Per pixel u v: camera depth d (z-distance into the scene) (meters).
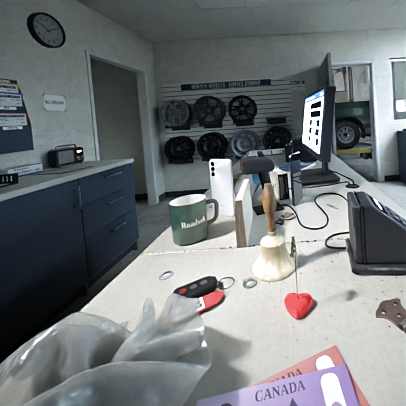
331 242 0.509
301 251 0.483
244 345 0.290
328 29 3.796
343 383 0.239
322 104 0.831
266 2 2.770
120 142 3.880
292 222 0.617
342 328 0.304
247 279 0.406
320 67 3.895
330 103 0.814
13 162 1.793
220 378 0.255
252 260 0.463
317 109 0.912
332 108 0.815
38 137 1.985
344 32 3.914
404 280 0.382
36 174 1.745
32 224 1.391
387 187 3.692
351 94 14.396
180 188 3.931
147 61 3.675
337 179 0.941
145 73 3.579
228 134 3.903
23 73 1.905
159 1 2.586
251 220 0.632
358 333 0.296
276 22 3.375
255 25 3.425
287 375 0.250
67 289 1.575
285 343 0.289
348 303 0.344
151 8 2.729
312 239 0.526
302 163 1.315
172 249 0.524
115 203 2.057
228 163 0.673
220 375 0.258
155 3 2.623
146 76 3.620
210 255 0.491
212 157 3.754
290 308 0.329
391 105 3.976
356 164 5.452
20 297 1.305
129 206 2.232
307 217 0.641
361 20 3.513
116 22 3.030
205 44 3.862
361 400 0.227
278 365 0.264
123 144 3.882
